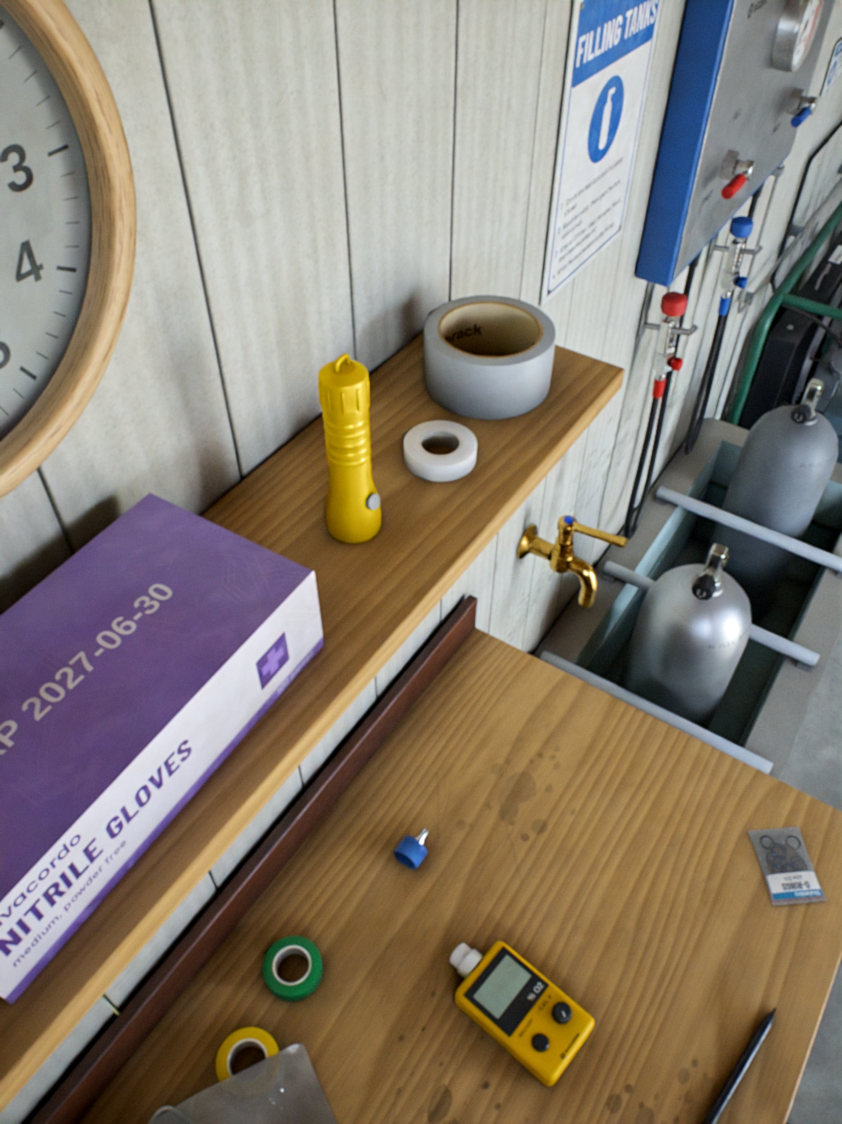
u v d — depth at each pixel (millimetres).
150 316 477
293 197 535
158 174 441
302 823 921
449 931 884
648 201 1104
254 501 593
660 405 1504
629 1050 806
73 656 421
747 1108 772
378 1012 830
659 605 1420
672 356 1306
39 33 317
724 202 1219
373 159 587
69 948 389
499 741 1038
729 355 2056
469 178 704
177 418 530
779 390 2160
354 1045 810
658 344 1286
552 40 724
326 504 556
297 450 630
